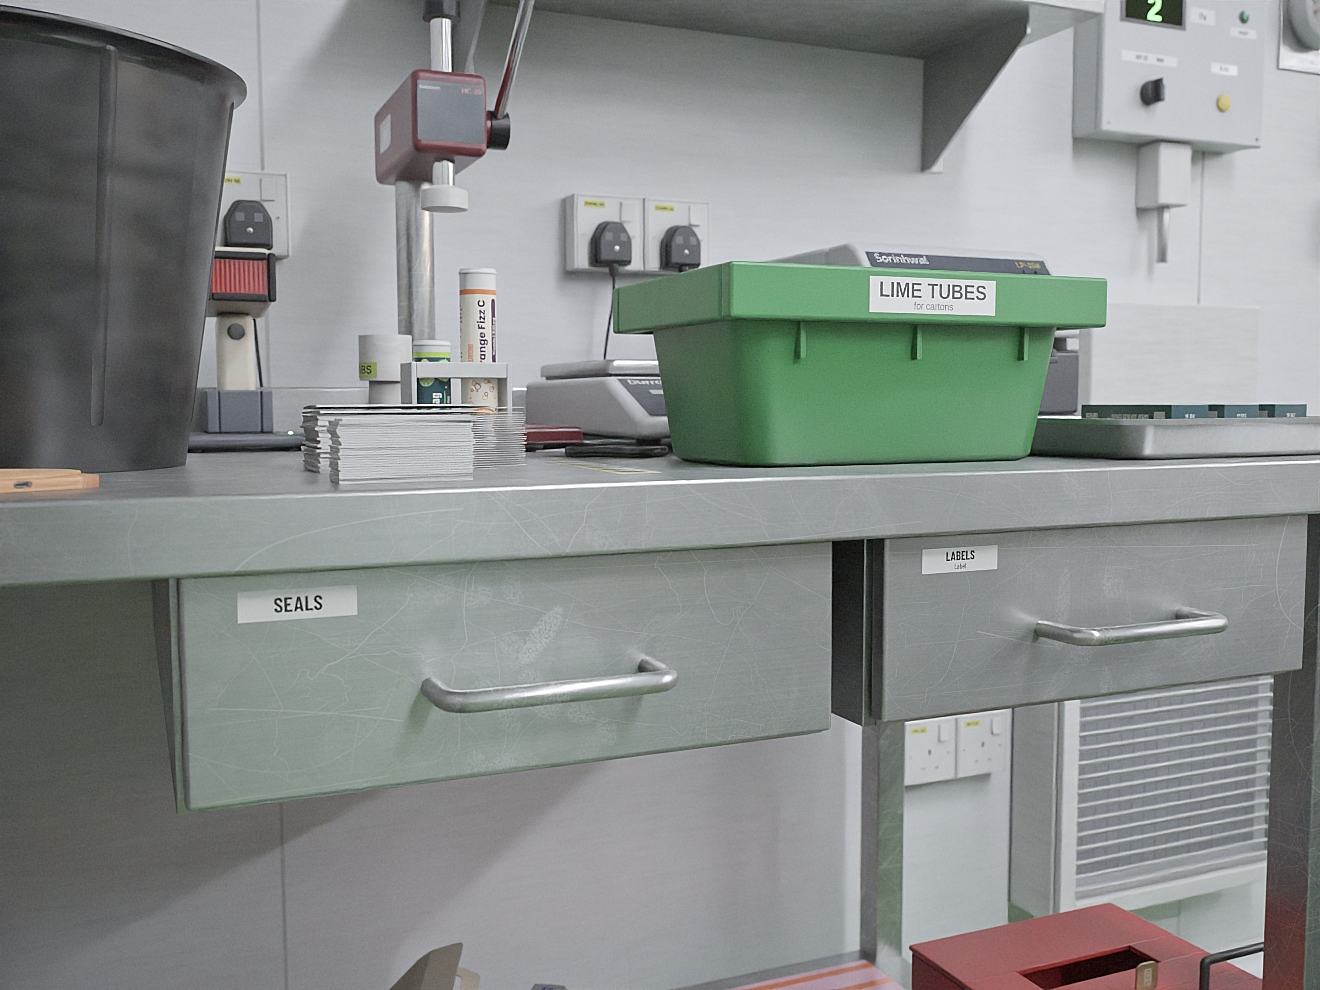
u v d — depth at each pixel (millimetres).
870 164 1588
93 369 758
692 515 692
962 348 843
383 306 1354
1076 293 853
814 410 806
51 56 706
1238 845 1804
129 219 757
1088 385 1688
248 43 1279
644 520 680
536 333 1426
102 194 739
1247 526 903
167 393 812
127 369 776
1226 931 1952
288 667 636
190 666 617
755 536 709
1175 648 883
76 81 717
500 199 1398
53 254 729
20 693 1238
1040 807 1697
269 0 1284
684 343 857
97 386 761
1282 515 882
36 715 1245
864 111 1579
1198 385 1763
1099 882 1747
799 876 1624
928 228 1631
